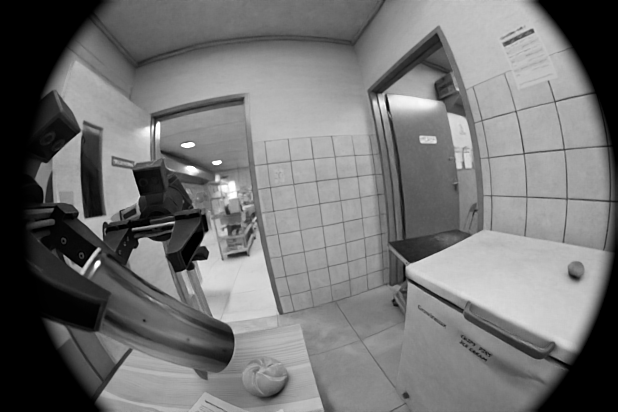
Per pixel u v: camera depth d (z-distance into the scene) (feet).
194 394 0.748
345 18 3.949
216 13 2.887
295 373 1.065
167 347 0.270
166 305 0.323
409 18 2.707
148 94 3.653
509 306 0.787
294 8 3.396
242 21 3.490
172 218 0.644
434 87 6.355
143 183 0.566
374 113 5.306
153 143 3.980
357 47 5.104
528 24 0.717
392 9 2.998
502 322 0.745
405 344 1.936
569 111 0.771
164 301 0.327
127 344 0.205
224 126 11.275
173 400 0.633
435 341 1.412
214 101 4.306
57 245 0.168
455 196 6.188
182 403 0.636
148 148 3.682
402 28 3.047
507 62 1.371
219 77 4.265
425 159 5.769
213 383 0.896
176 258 0.465
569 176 0.989
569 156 0.941
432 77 6.322
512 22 0.924
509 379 0.534
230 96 4.409
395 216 5.657
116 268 0.246
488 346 0.815
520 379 0.450
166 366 0.939
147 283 0.320
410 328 1.845
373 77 4.848
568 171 0.993
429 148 5.781
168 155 12.452
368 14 3.724
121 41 2.081
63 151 1.048
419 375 1.589
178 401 0.641
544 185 1.390
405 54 3.327
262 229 4.919
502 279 1.095
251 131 4.679
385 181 5.523
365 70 5.122
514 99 1.525
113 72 2.374
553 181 1.241
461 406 0.851
